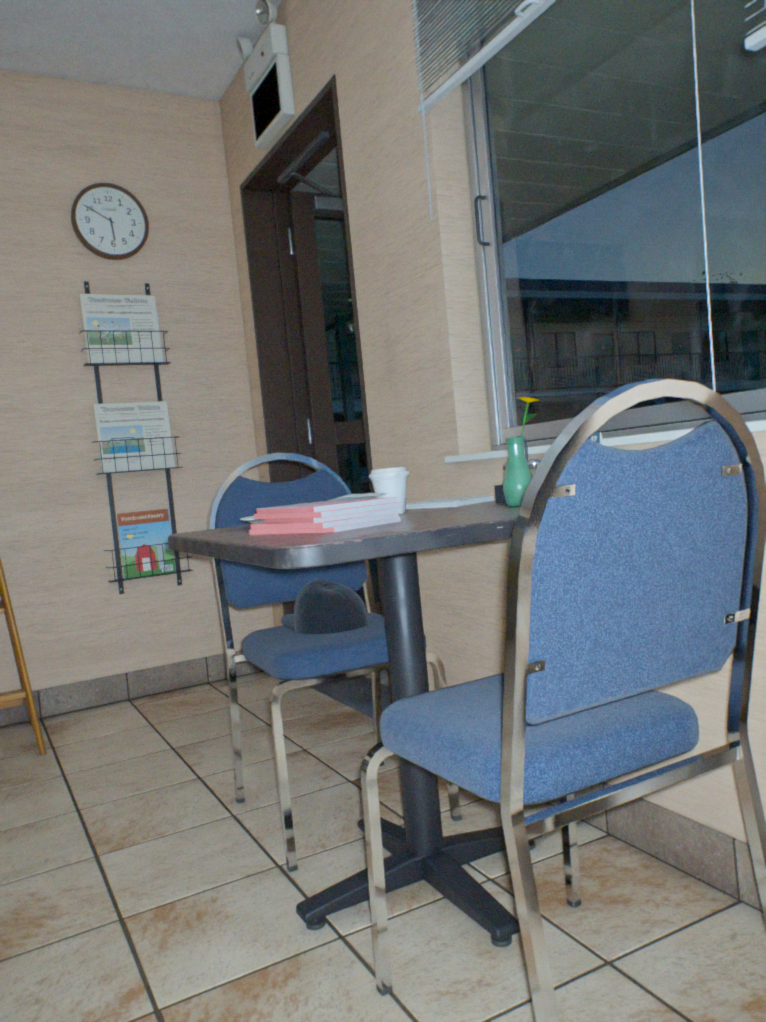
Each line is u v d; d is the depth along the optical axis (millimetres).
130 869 1859
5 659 3172
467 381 2192
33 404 3218
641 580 1029
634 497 995
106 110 3350
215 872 1803
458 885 1531
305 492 2231
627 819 1743
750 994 1262
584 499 954
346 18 2481
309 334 3516
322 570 2208
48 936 1615
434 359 2240
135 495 3395
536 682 970
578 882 1533
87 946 1564
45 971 1499
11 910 1733
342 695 3110
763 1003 1241
